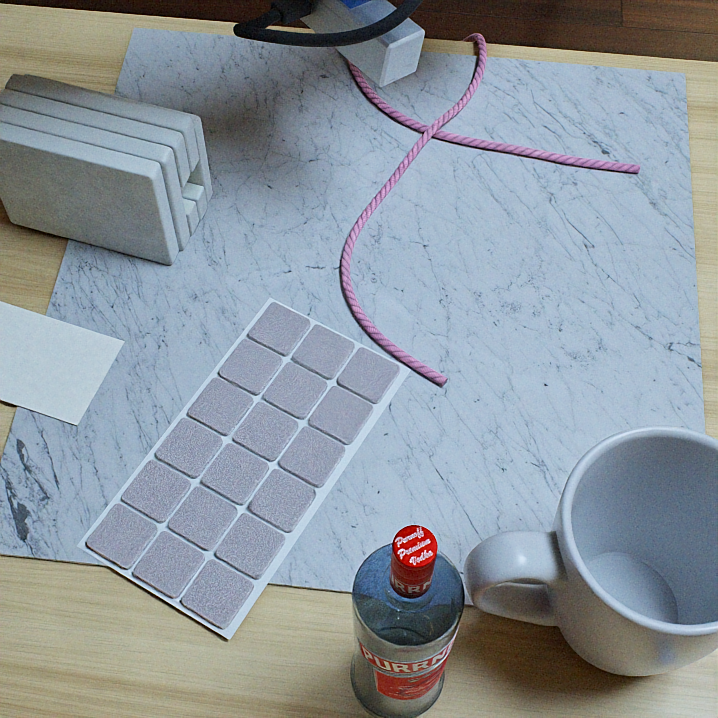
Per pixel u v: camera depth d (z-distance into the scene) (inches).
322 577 20.22
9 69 26.93
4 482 21.16
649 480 18.53
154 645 19.67
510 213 24.58
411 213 24.57
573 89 26.53
